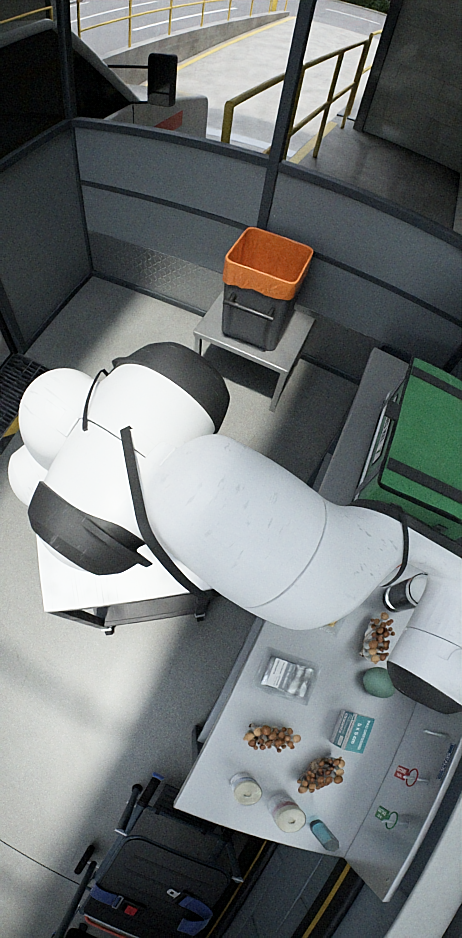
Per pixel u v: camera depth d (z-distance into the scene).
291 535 0.304
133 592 0.912
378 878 0.488
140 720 1.425
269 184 1.443
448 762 0.566
